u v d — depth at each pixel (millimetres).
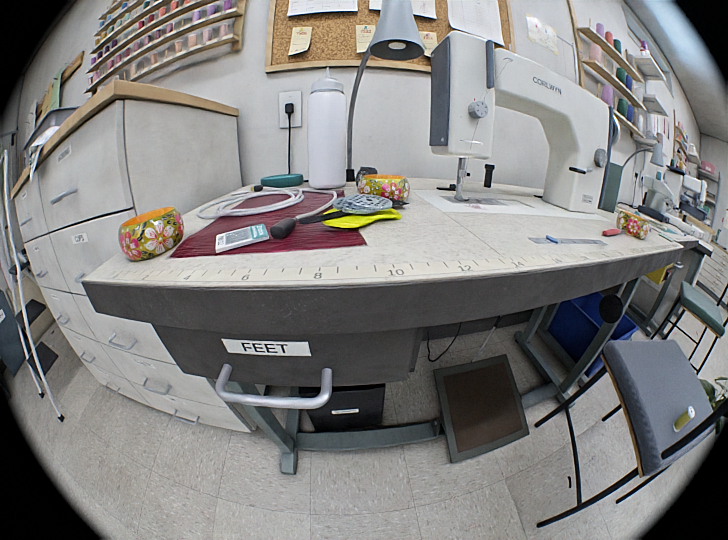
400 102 610
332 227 228
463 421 546
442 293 145
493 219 270
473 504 359
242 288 129
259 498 368
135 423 424
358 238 200
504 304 158
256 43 467
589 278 165
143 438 389
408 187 327
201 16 363
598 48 389
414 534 298
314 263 158
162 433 450
